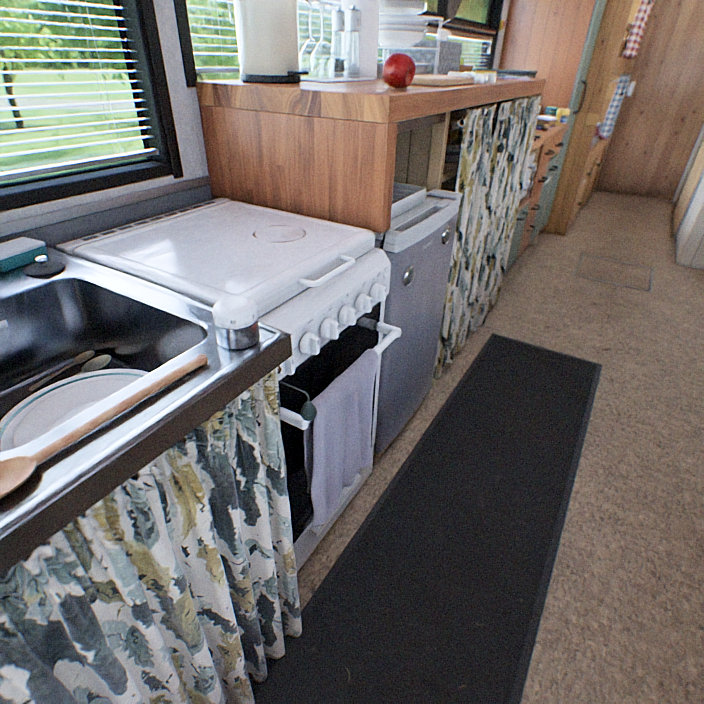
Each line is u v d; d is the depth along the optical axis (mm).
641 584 1304
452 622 1197
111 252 950
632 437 1817
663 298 2909
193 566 692
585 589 1287
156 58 1095
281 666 1100
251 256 952
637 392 2067
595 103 3365
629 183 5120
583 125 3465
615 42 3150
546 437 1796
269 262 927
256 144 1197
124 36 1077
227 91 1166
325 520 1091
